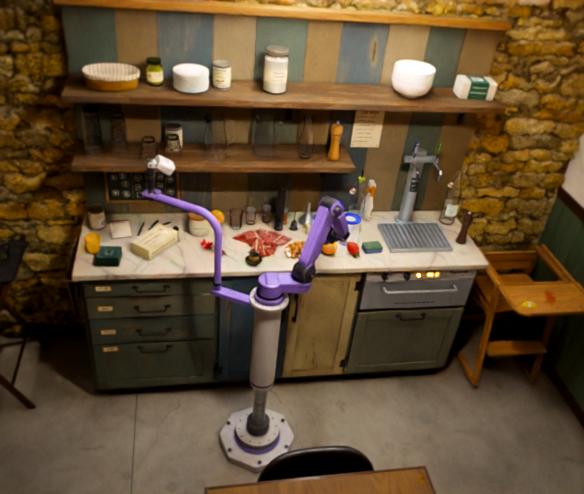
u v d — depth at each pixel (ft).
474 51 9.454
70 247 10.530
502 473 10.133
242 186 10.177
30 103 8.964
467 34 9.268
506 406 11.359
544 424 11.095
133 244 9.131
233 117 9.409
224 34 8.631
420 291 9.968
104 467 9.477
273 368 8.983
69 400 10.457
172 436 10.071
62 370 10.985
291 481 6.641
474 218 11.820
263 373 8.927
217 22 8.515
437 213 11.146
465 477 9.996
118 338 9.644
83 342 11.601
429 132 10.185
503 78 10.086
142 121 9.183
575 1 9.492
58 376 10.863
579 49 10.026
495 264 11.675
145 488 9.257
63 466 9.420
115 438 9.928
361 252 9.867
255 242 9.520
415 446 10.403
